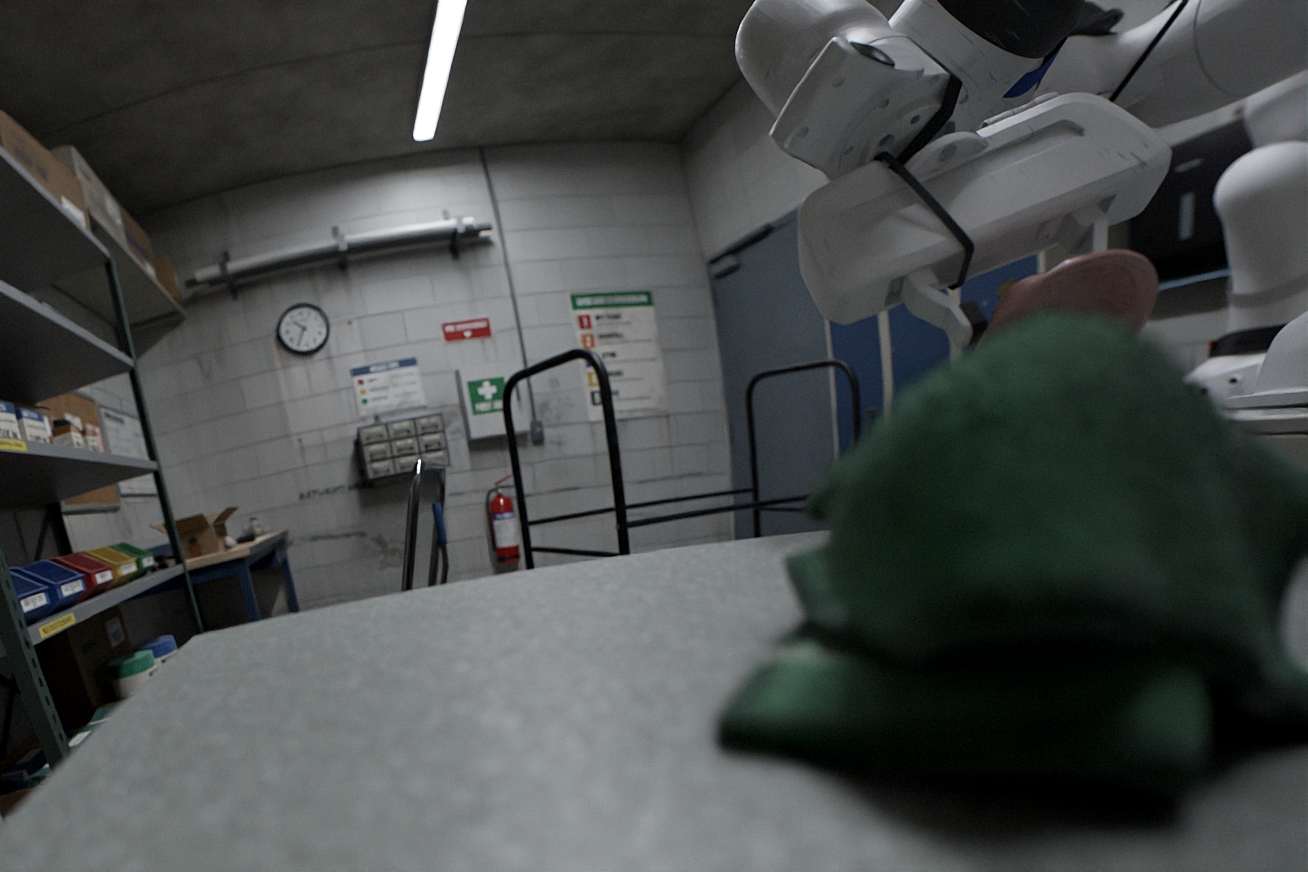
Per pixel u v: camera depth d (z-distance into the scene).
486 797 0.111
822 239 0.225
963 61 0.177
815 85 0.183
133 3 1.225
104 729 0.207
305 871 0.101
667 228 2.694
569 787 0.108
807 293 2.090
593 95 2.055
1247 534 0.055
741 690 0.115
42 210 1.215
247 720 0.182
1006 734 0.066
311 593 3.604
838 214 0.220
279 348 3.038
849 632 0.107
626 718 0.129
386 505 3.402
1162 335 0.810
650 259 2.780
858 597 0.088
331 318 2.973
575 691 0.150
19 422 1.166
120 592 1.466
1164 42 0.178
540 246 2.785
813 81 0.182
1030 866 0.056
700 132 2.260
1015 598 0.057
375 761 0.136
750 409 1.926
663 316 2.918
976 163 0.172
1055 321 0.060
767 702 0.106
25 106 1.556
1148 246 0.720
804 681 0.107
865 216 0.213
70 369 1.595
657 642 0.174
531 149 2.543
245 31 1.472
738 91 1.880
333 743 0.151
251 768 0.147
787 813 0.084
